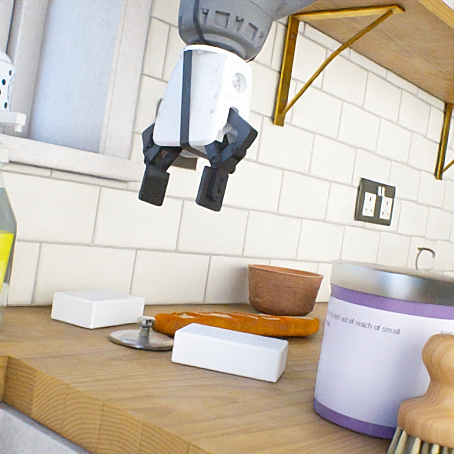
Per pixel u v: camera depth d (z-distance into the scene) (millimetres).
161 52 887
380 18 974
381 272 475
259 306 995
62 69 904
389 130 1387
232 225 1043
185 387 535
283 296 975
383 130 1368
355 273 489
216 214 1011
